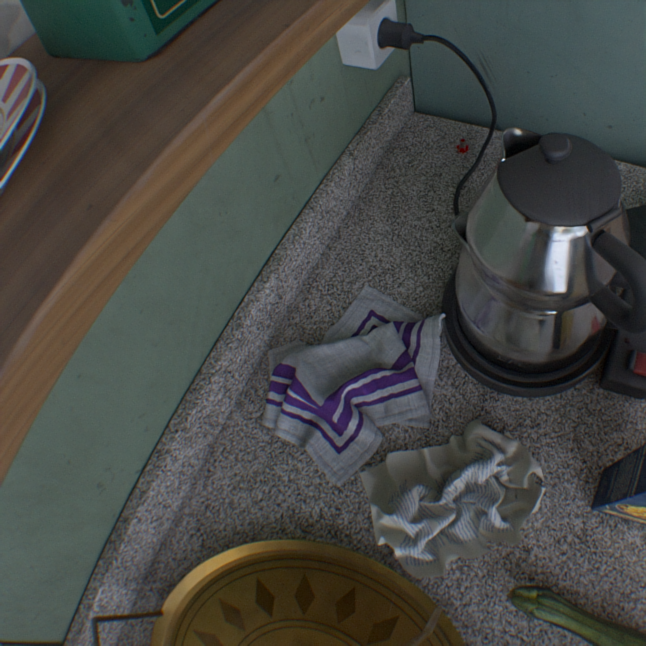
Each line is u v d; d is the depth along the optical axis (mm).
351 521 418
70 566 280
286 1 185
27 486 244
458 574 387
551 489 436
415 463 453
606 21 575
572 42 618
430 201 662
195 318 426
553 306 382
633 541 398
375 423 478
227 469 444
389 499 419
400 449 464
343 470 448
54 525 268
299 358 490
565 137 346
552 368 469
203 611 347
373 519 408
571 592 371
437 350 509
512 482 418
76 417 295
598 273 364
